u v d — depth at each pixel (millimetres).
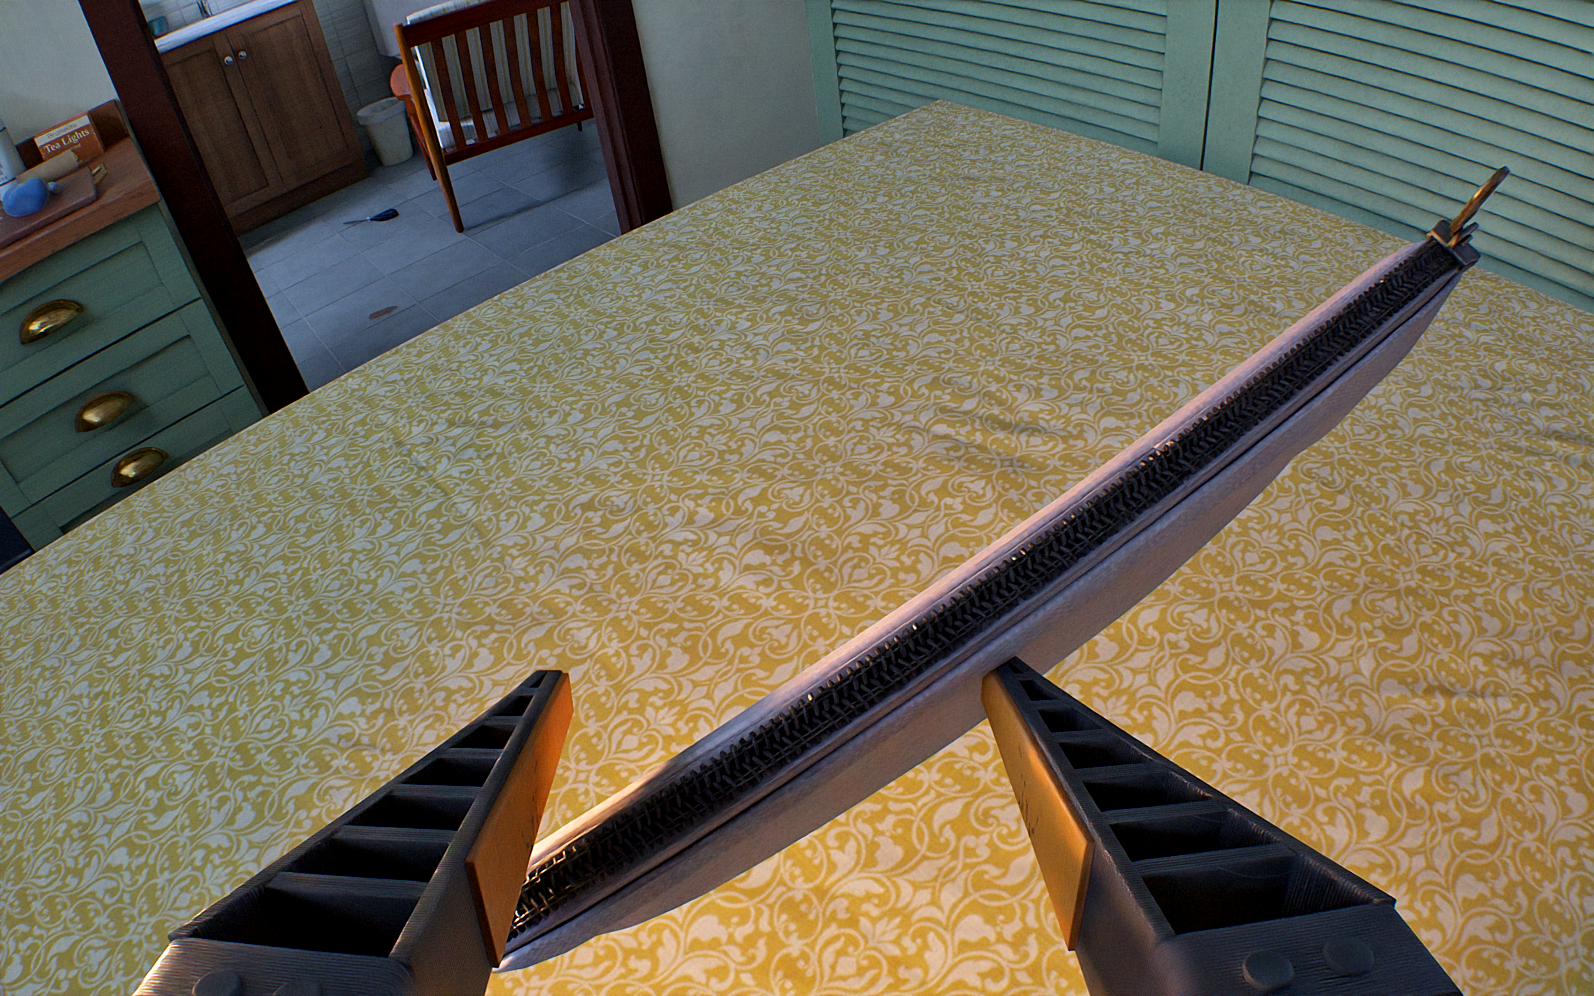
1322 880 78
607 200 3052
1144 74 1171
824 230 958
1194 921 83
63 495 1238
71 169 1261
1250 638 510
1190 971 68
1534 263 873
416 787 101
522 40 2755
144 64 1369
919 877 433
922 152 1094
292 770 521
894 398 723
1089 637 200
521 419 767
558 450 727
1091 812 93
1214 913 83
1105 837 88
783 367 774
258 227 3479
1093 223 910
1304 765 443
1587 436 590
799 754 116
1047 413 687
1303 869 81
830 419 713
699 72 2151
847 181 1049
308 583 647
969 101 1442
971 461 657
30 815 506
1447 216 932
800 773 122
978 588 123
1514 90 799
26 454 1180
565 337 859
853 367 762
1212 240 862
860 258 902
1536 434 600
